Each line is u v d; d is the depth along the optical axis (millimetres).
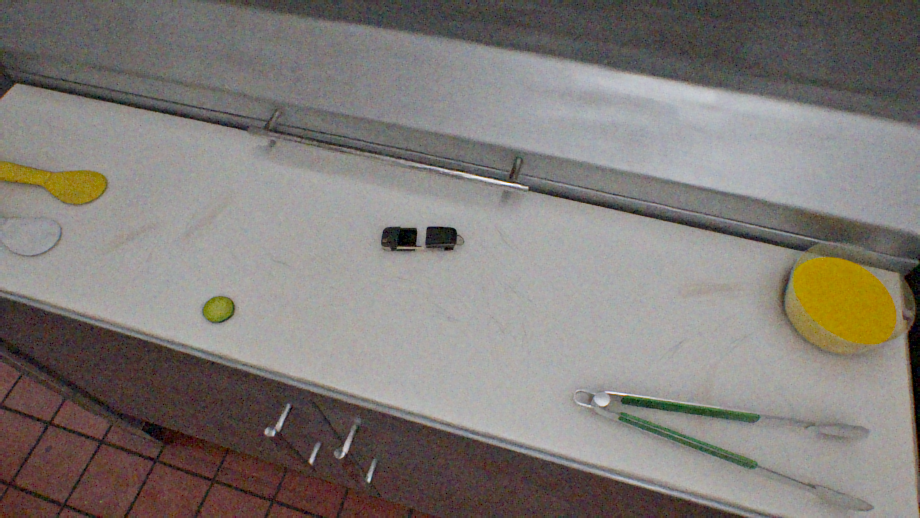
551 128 656
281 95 717
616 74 641
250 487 1406
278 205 706
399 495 1028
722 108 621
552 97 655
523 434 555
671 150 633
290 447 720
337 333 616
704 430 551
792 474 527
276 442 683
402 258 662
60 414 1515
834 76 626
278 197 713
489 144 671
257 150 754
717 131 623
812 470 528
